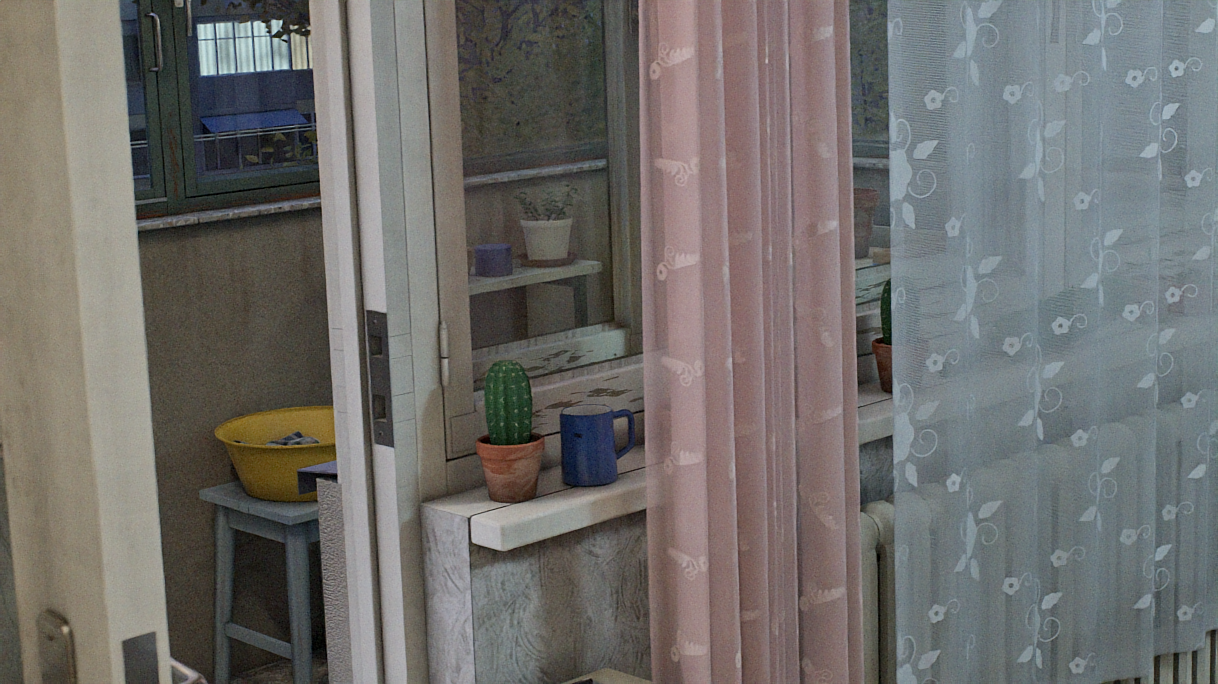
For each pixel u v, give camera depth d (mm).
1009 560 3018
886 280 3008
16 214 1194
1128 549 3255
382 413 2488
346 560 2571
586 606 2595
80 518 1192
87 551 1192
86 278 1154
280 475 4097
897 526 2884
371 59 2380
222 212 4267
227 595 4284
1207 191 3277
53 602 1235
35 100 1156
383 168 2407
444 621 2503
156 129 4210
